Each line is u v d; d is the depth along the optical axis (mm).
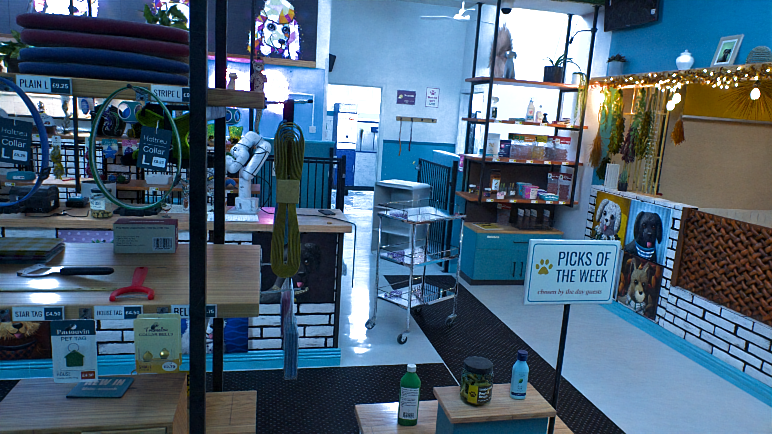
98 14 6645
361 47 8586
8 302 885
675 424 3153
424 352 3885
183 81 969
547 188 5675
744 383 3631
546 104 6301
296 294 3417
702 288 4028
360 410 1938
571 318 4784
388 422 1875
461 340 4131
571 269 1646
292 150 1016
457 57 8957
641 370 3837
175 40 961
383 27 8602
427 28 8758
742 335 3675
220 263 1181
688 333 4139
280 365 3488
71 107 9711
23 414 971
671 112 5448
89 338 852
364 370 3545
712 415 3284
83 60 919
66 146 4891
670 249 4343
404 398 1841
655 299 4456
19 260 1092
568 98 5848
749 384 3594
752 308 3607
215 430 1246
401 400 1847
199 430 956
